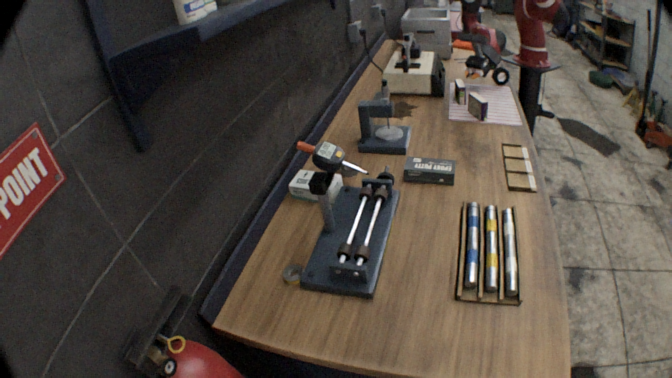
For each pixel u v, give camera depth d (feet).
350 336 1.864
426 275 2.107
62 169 1.033
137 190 1.483
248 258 2.423
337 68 4.077
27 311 0.831
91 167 1.190
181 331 1.820
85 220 1.175
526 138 3.094
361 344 1.814
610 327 3.904
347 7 4.146
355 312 1.985
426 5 8.996
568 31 15.466
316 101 3.563
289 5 2.719
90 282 1.195
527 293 1.846
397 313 1.934
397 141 3.167
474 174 2.786
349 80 4.356
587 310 4.286
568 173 6.844
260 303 2.124
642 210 5.470
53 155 0.971
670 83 7.158
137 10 1.250
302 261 2.355
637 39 9.025
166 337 1.314
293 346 1.858
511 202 2.463
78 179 1.124
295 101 3.095
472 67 3.784
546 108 9.288
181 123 1.745
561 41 15.424
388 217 2.456
